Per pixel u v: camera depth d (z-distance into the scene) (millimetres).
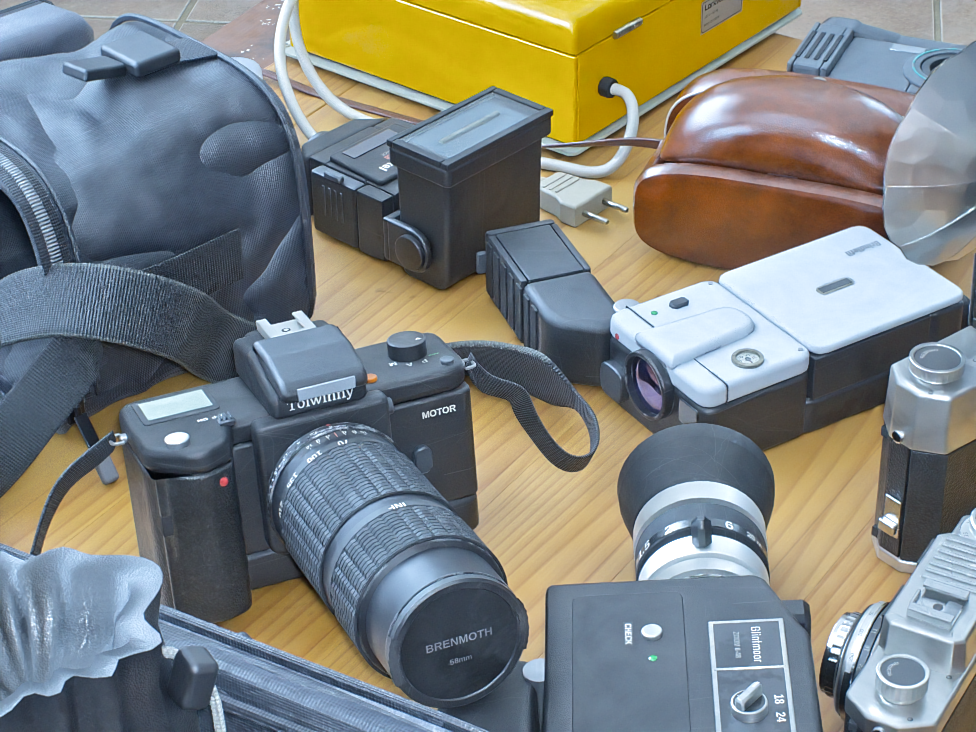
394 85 1540
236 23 1882
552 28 1422
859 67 1444
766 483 1081
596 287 1247
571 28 1414
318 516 1002
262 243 1236
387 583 944
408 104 1532
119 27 1304
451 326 1300
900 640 929
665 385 1170
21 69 1235
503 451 1197
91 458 1067
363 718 637
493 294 1308
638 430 1211
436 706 946
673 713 931
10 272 1330
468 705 961
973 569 954
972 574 951
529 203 1351
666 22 1491
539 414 1225
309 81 1518
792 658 954
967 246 1095
